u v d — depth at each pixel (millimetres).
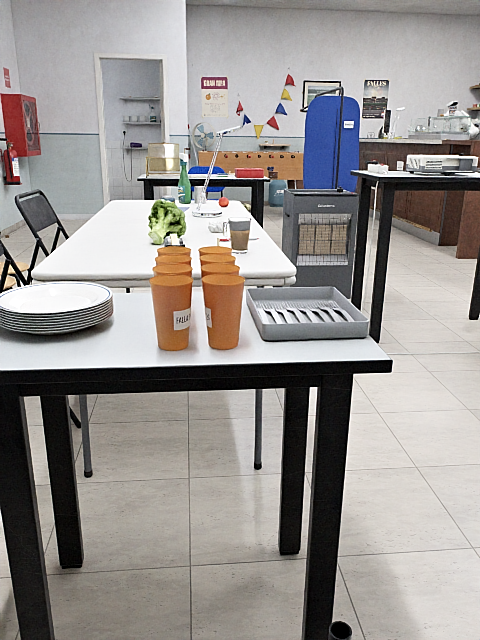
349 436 2110
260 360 915
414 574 1445
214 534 1580
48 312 957
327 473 1046
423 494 1771
